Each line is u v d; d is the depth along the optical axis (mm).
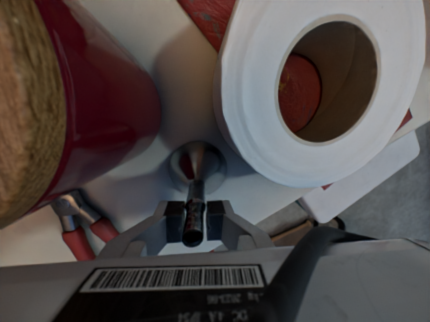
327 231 52
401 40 102
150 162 159
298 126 168
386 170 657
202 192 102
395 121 122
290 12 87
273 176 119
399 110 119
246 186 183
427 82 177
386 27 98
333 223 1067
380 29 98
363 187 666
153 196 170
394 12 96
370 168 643
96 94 53
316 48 128
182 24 131
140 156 156
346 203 679
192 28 132
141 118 95
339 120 132
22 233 162
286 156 116
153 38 131
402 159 652
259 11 85
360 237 66
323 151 120
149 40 131
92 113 52
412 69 110
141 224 66
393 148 630
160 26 129
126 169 158
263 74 95
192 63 140
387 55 104
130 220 175
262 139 109
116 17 123
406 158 654
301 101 160
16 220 50
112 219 171
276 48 92
